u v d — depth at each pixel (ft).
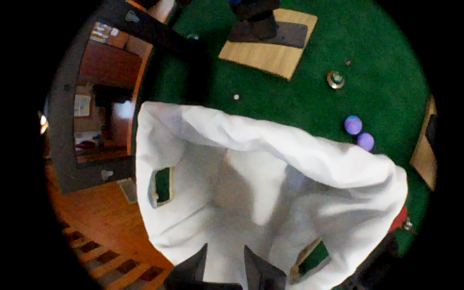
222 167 0.947
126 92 6.986
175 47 0.664
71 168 0.281
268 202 0.863
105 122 11.599
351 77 0.579
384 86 0.463
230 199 0.974
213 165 0.884
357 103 0.587
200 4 1.038
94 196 2.883
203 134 0.264
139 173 0.425
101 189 3.417
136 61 5.599
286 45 0.684
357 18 0.426
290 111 0.792
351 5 0.404
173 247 0.510
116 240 2.163
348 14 0.453
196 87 1.023
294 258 0.391
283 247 0.551
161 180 1.510
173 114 0.291
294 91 0.766
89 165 0.398
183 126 0.289
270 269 0.251
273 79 0.815
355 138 0.617
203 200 0.831
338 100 0.645
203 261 0.317
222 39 0.951
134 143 1.601
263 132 0.192
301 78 0.734
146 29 0.424
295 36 0.628
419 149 0.314
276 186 0.829
